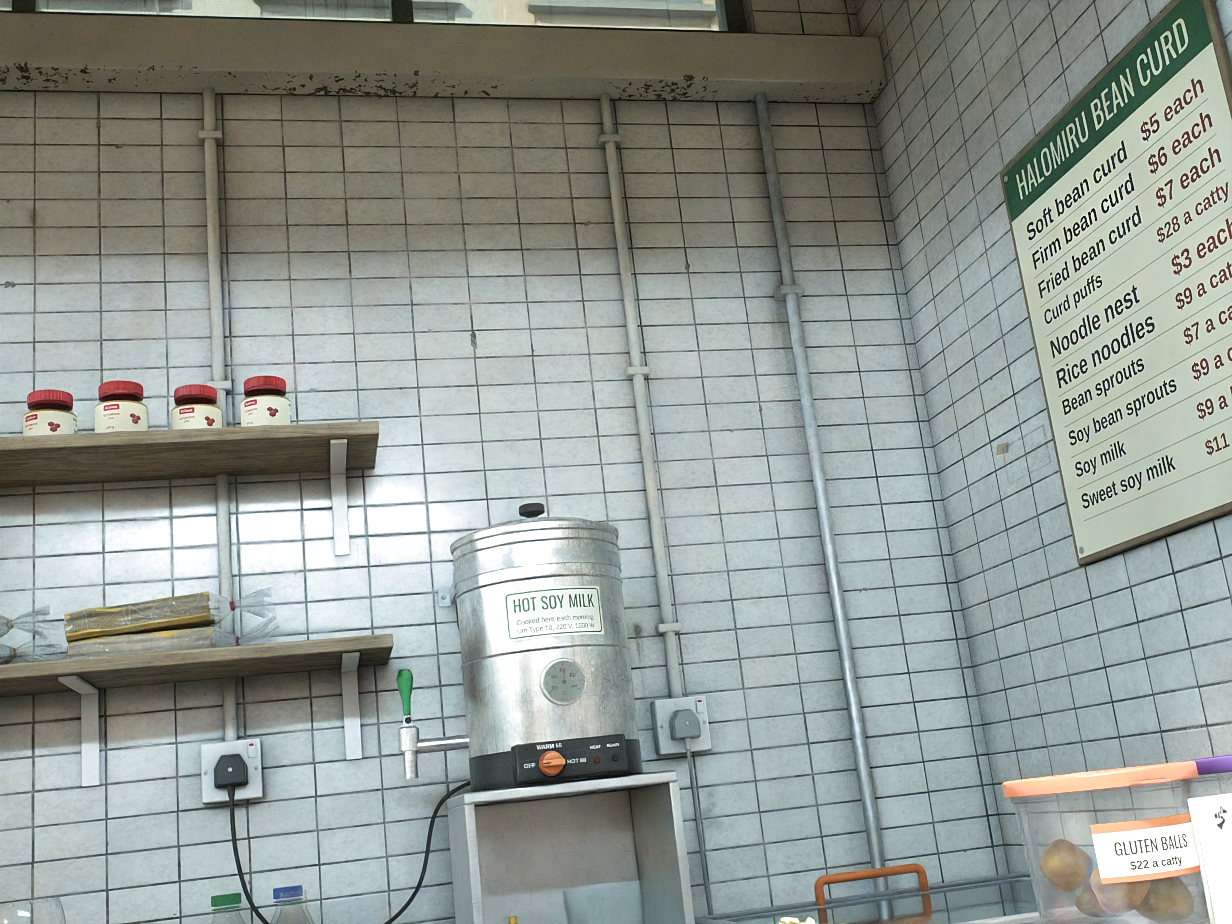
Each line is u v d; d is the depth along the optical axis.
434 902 2.001
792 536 2.290
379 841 2.008
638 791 2.021
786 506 2.303
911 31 2.398
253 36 2.245
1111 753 1.903
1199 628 1.700
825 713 2.215
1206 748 1.698
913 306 2.446
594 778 1.827
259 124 2.284
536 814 2.040
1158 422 1.740
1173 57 1.674
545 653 1.850
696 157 2.455
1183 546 1.723
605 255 2.359
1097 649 1.924
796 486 2.317
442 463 2.190
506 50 2.344
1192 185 1.651
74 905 1.895
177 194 2.218
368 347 2.217
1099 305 1.856
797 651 2.235
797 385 2.371
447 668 2.101
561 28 2.382
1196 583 1.701
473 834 1.763
